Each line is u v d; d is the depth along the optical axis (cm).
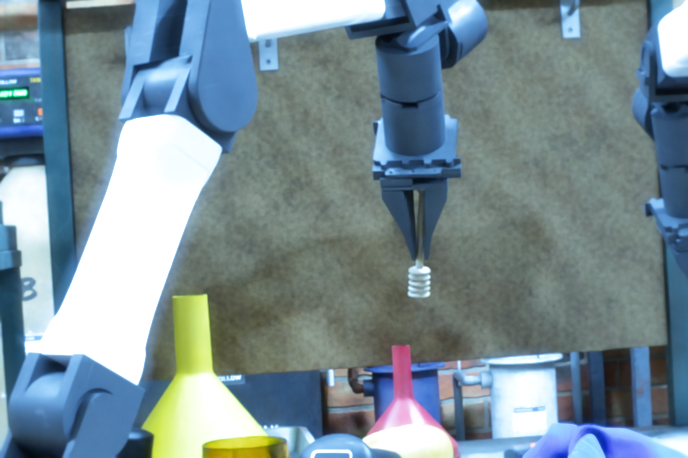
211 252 183.0
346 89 183.9
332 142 183.8
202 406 164.4
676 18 138.1
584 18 185.4
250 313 183.3
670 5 185.2
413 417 172.8
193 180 114.1
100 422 104.9
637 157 185.8
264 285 183.4
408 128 137.8
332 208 183.8
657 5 185.1
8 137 343.1
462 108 184.6
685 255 147.3
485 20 141.2
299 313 183.6
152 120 114.0
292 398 339.9
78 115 182.2
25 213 340.7
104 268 109.2
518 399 354.6
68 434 103.8
